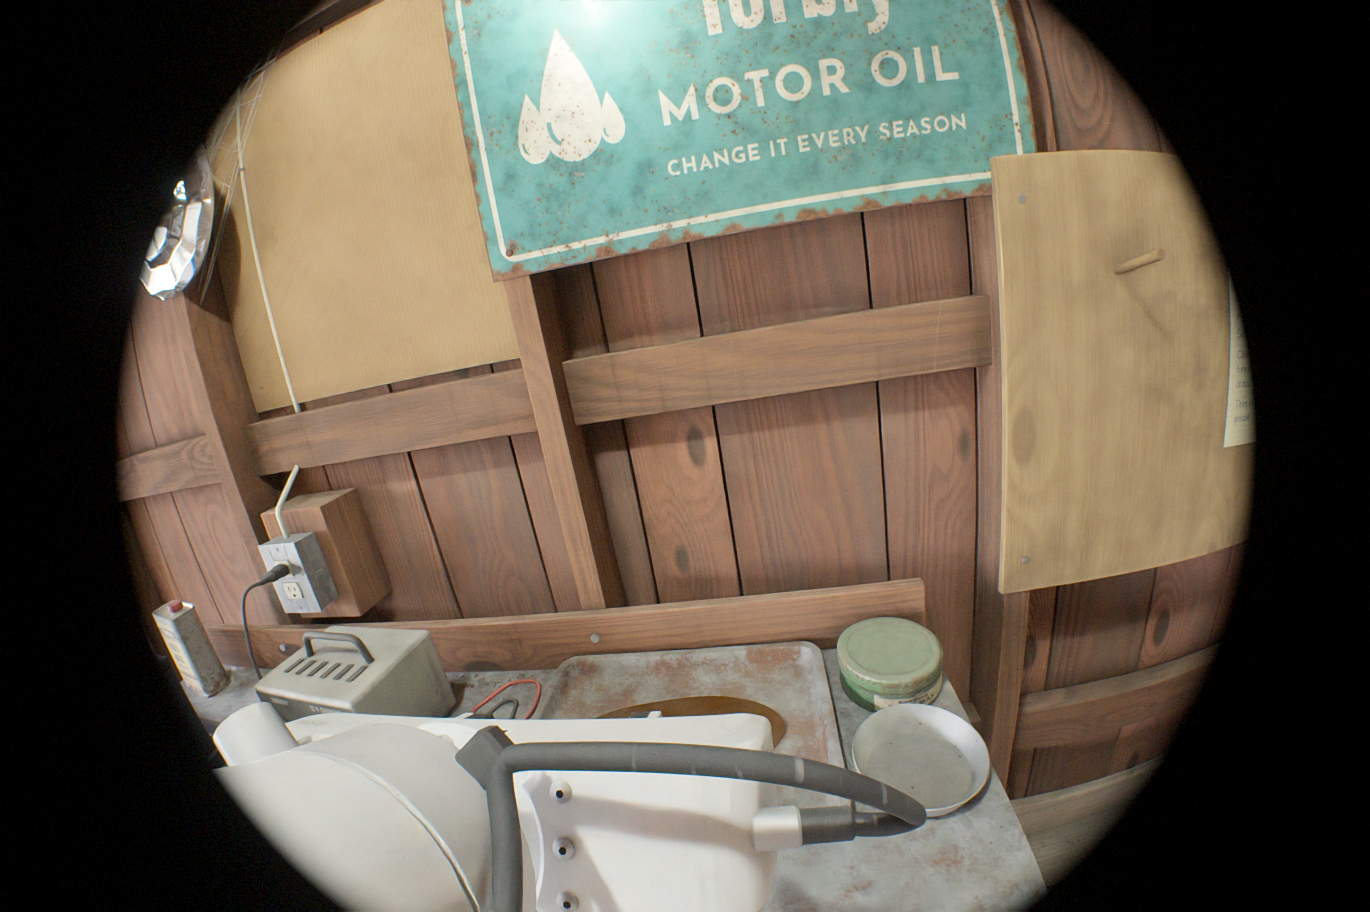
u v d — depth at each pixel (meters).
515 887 0.085
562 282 0.697
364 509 0.833
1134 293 0.525
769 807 0.131
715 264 0.668
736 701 0.617
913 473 0.720
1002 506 0.621
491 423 0.715
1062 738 0.769
